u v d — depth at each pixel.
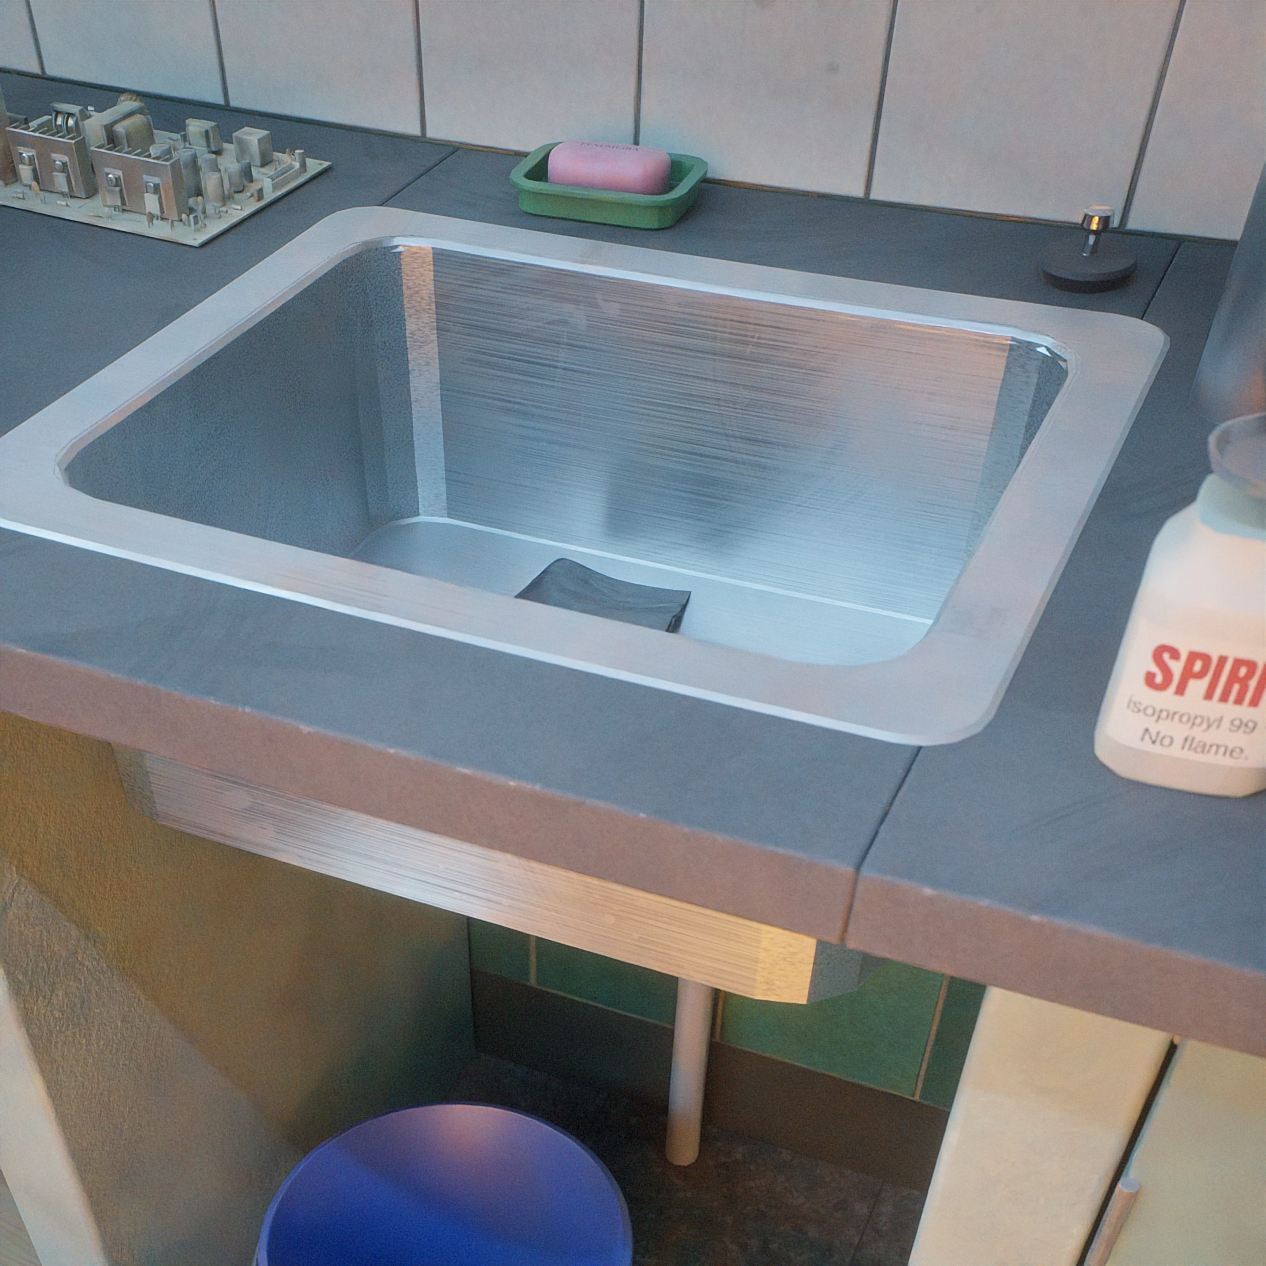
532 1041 1.644
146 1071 1.081
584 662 0.628
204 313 0.861
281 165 1.010
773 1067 1.518
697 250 0.919
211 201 0.961
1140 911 0.524
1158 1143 0.596
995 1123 0.651
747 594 0.986
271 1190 1.324
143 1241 1.150
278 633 0.649
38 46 1.122
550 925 0.777
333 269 0.912
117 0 1.074
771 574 0.982
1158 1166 0.604
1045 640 0.637
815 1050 1.478
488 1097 1.647
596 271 0.901
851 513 0.934
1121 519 0.701
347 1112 1.421
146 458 0.808
